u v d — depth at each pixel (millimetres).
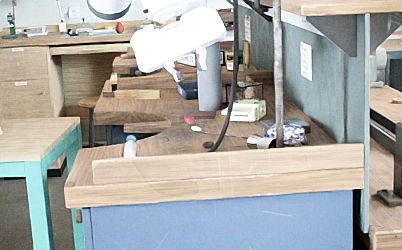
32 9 5084
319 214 1437
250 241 1439
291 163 1395
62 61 5132
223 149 1604
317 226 1442
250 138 1566
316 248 1453
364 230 1439
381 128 1801
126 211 1405
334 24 1392
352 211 1441
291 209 1430
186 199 1396
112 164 1369
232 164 1387
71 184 1390
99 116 2117
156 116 2025
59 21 5118
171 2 1458
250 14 2912
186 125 1867
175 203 1409
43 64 4562
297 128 1597
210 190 1396
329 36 1397
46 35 4797
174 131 1804
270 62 2483
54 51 4574
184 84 2385
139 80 2401
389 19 1398
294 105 2064
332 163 1402
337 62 1568
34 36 4758
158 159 1374
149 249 1427
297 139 1592
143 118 2070
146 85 2407
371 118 1980
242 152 1384
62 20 5060
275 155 1389
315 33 1763
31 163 1524
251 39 2929
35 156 1520
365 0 1393
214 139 1701
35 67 4563
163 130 1879
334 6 1332
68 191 1375
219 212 1420
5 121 1879
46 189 1558
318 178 1407
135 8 5138
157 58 1489
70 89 5182
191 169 1383
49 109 4631
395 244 1451
